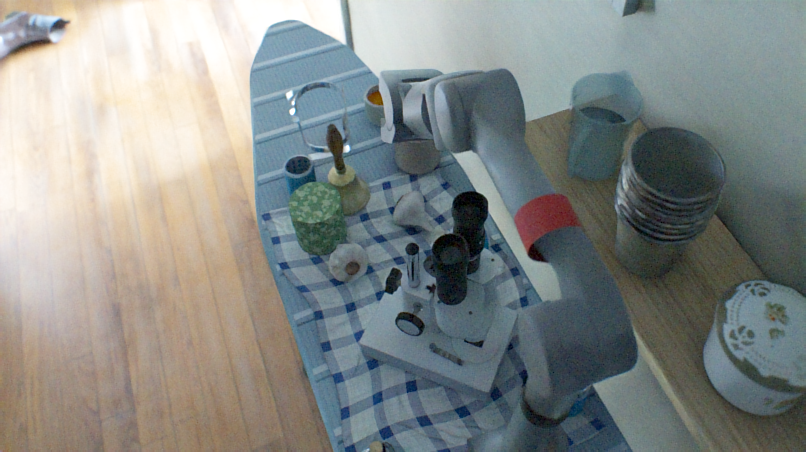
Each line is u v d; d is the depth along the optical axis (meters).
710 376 0.602
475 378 0.954
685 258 0.690
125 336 1.945
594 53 0.869
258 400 1.852
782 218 0.642
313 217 1.045
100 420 1.796
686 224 0.593
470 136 0.620
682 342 0.632
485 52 1.208
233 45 2.739
